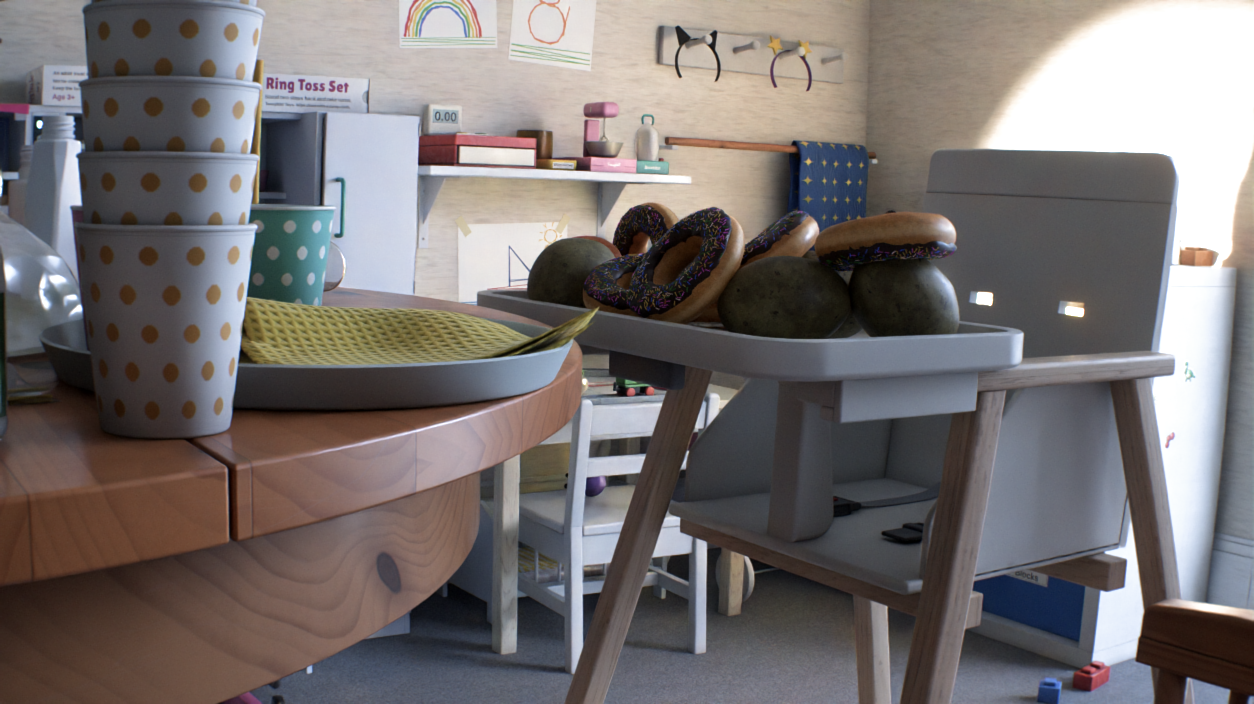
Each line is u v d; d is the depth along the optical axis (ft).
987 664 8.377
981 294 9.029
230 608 1.771
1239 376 8.747
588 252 3.876
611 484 10.163
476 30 9.560
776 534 3.989
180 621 1.693
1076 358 3.707
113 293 1.582
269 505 1.551
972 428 3.451
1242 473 8.737
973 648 8.697
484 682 7.848
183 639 1.699
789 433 3.948
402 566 2.190
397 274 8.332
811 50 11.197
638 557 4.484
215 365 1.646
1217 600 8.837
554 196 10.070
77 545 1.339
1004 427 3.682
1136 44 9.330
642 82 10.386
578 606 8.061
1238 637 3.067
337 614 1.994
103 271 1.581
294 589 1.891
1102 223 4.243
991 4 10.449
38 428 1.650
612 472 8.092
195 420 1.638
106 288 1.584
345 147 8.049
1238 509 8.764
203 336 1.622
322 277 2.488
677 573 10.384
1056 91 9.968
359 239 8.167
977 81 10.621
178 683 1.694
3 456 1.467
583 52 10.065
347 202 8.097
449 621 8.969
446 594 9.533
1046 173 4.451
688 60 10.526
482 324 2.349
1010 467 3.716
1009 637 8.772
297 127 8.241
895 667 8.320
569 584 8.037
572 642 8.051
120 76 1.544
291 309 2.278
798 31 11.176
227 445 1.610
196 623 1.718
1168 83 9.124
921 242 3.188
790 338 3.292
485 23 9.593
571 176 9.313
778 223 3.539
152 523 1.412
